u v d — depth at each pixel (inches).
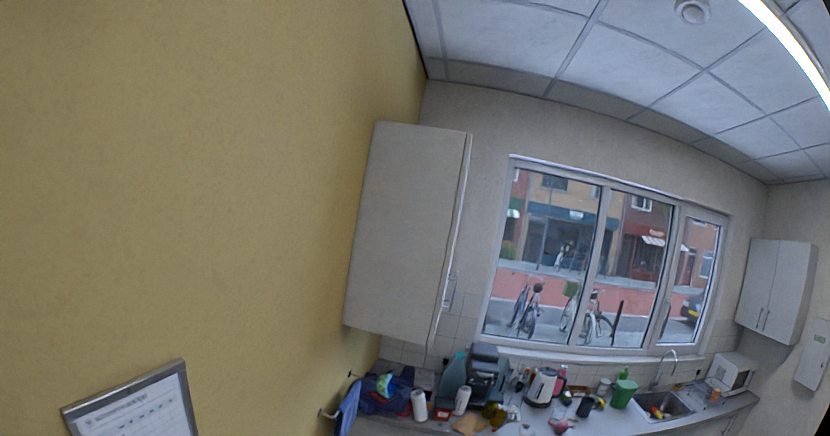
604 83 50.07
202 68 12.55
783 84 14.85
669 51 30.43
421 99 71.52
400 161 41.24
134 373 9.65
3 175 2.84
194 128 13.25
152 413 10.01
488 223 70.78
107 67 6.95
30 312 4.00
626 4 26.32
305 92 23.48
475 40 49.84
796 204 32.67
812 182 23.44
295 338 28.93
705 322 58.80
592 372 64.66
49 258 5.43
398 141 41.32
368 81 36.53
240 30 14.28
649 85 42.91
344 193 36.43
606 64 43.11
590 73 48.53
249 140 18.16
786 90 15.02
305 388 32.42
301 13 19.51
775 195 45.02
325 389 39.49
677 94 40.49
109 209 8.72
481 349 62.29
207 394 15.55
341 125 31.84
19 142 3.46
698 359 55.70
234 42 14.19
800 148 21.12
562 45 42.94
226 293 17.94
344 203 37.00
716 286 58.40
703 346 57.43
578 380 65.35
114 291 9.07
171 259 12.94
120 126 8.59
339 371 45.05
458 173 39.88
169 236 12.70
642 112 54.89
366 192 42.01
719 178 56.97
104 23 5.86
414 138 40.94
